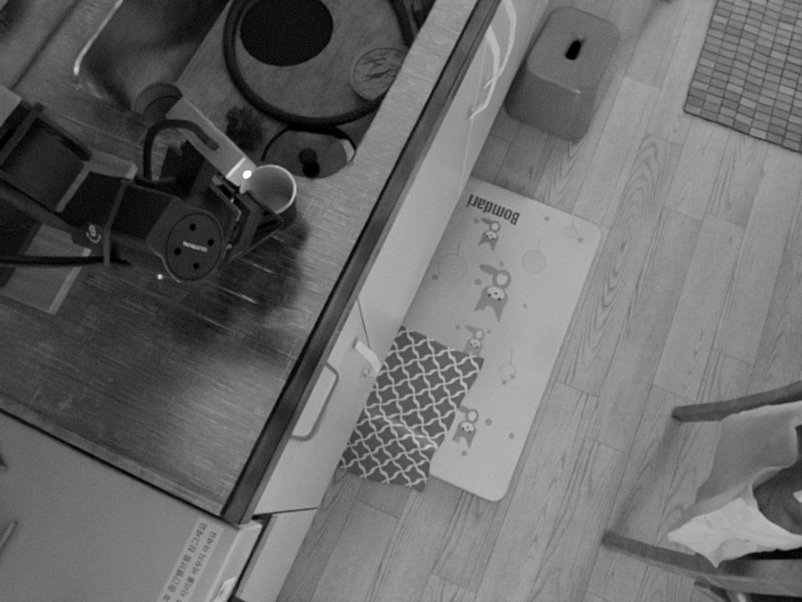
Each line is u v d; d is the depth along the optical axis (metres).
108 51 0.845
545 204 1.666
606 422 1.486
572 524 1.415
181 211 0.468
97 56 0.830
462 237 1.620
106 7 0.826
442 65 0.794
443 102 0.771
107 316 0.691
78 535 0.640
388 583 1.378
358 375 1.085
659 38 1.835
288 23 1.055
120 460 0.637
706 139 1.727
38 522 0.644
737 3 1.869
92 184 0.505
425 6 1.059
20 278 0.690
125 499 0.651
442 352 1.519
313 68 1.021
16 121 0.443
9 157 0.436
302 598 1.369
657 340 1.549
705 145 1.721
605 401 1.502
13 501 0.650
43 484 0.656
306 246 0.717
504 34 1.134
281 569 1.126
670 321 1.564
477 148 1.450
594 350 1.541
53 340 0.683
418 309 1.559
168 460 0.643
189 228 0.487
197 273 0.496
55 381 0.669
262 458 0.638
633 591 1.371
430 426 1.464
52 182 0.452
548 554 1.395
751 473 0.810
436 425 1.464
